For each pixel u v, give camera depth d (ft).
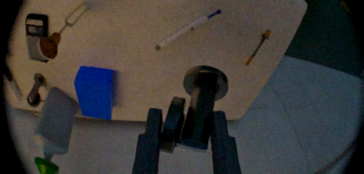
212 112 0.442
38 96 1.025
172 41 1.016
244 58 1.269
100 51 1.038
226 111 1.809
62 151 1.005
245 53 1.232
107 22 0.895
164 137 0.386
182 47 1.126
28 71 0.983
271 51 1.244
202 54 1.193
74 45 0.952
